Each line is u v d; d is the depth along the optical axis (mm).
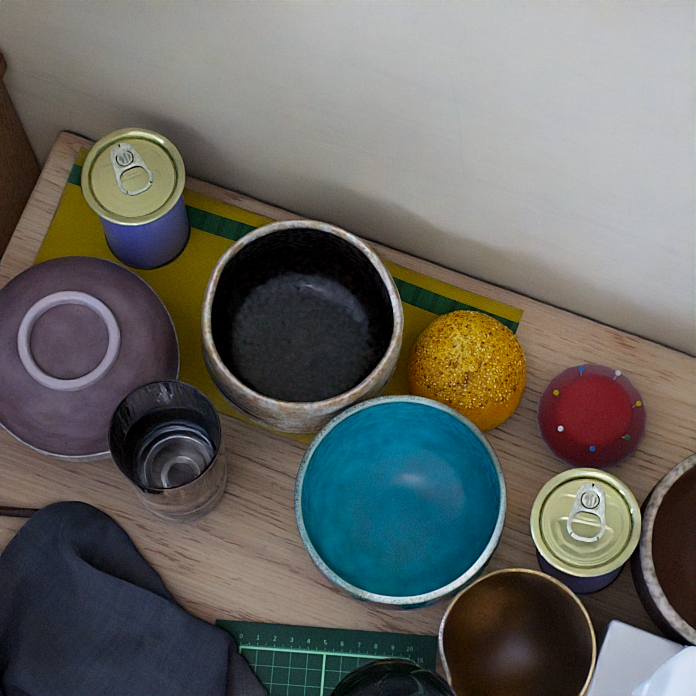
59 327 1078
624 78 847
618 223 1010
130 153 1095
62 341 1076
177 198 1084
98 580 1089
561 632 1070
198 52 1003
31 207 1182
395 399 1065
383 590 1087
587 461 1114
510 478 1135
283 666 1100
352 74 955
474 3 832
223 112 1072
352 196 1124
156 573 1109
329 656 1102
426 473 1114
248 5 923
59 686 1084
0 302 1090
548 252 1091
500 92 910
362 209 1139
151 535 1124
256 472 1135
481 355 1117
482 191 1039
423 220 1118
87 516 1112
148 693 1082
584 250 1066
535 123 928
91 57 1068
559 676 1065
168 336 1096
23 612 1099
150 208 1086
